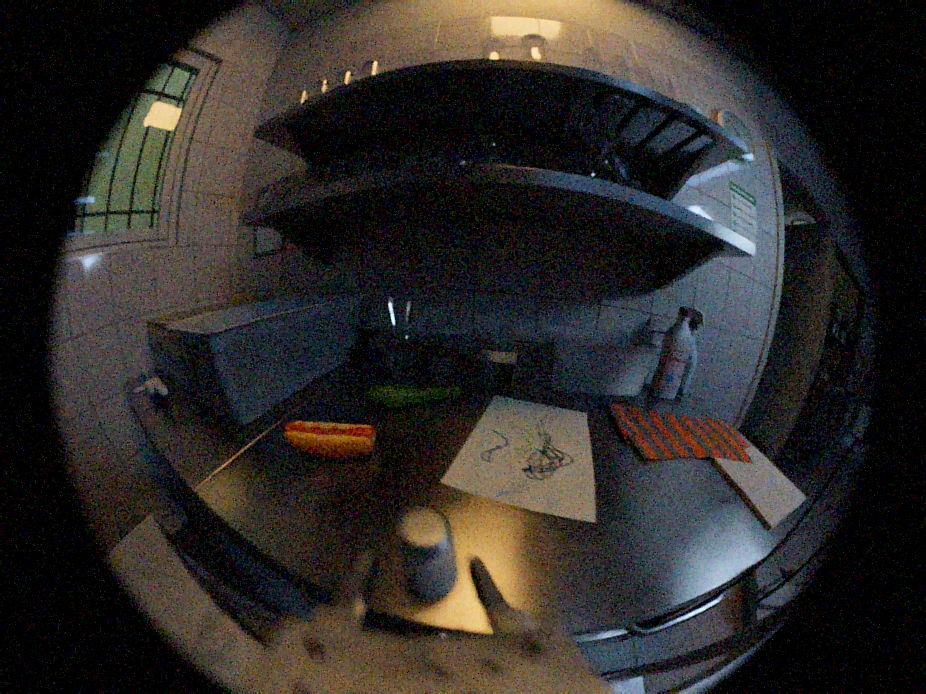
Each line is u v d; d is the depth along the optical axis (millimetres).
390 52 421
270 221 445
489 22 328
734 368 617
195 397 353
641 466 301
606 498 252
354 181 370
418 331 723
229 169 555
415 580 127
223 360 265
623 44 266
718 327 590
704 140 222
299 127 378
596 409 487
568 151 521
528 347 713
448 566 131
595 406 500
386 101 359
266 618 185
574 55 355
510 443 378
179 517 251
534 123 442
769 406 820
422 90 331
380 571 161
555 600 134
